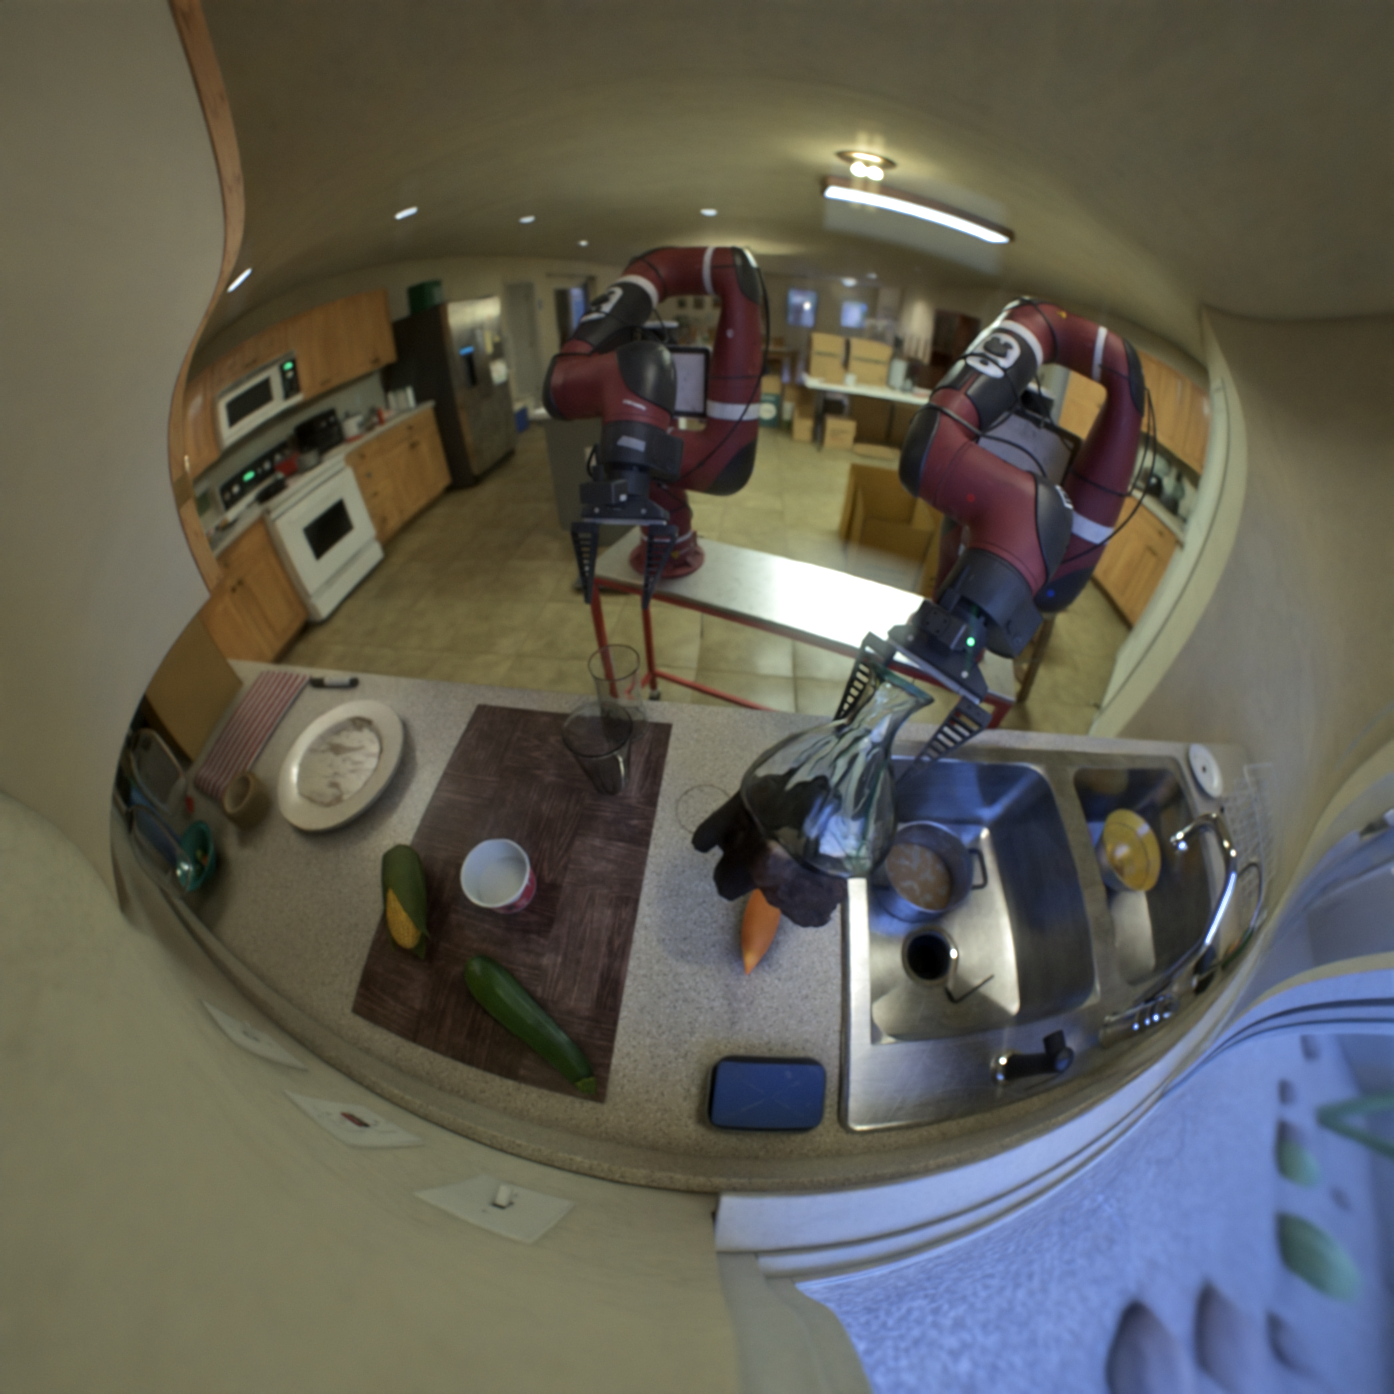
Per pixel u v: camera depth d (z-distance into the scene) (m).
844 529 2.820
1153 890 0.603
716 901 0.526
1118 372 0.338
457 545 2.982
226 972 0.282
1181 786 0.591
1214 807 0.542
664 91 0.335
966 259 2.839
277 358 1.487
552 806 0.610
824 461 4.150
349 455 2.355
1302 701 0.280
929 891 0.702
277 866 0.499
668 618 2.358
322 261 1.158
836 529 3.099
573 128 0.680
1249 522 0.521
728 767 0.661
